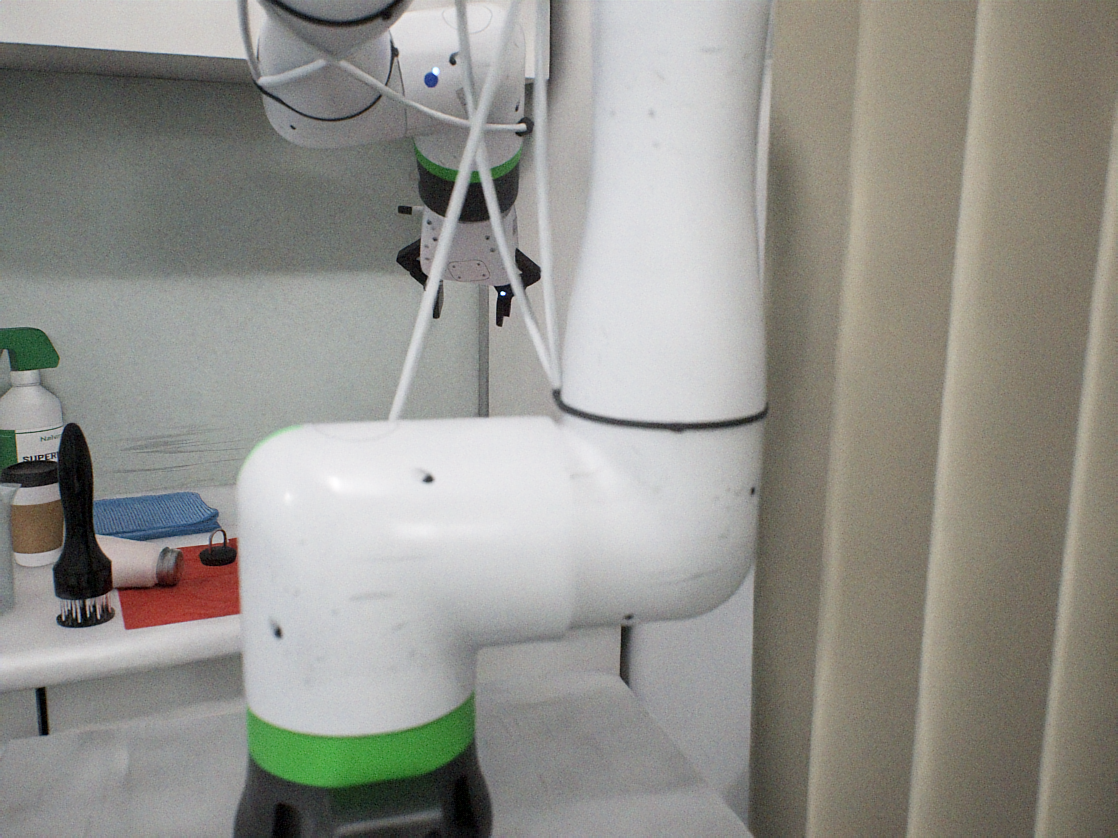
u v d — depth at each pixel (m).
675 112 0.588
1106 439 0.528
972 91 0.570
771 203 0.785
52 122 1.395
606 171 0.615
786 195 0.782
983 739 0.654
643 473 0.620
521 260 1.174
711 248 0.604
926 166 0.670
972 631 0.636
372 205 1.585
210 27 1.173
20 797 0.714
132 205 1.452
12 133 1.379
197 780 0.736
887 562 0.719
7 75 1.366
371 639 0.590
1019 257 0.595
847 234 0.667
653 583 0.633
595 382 0.625
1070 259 0.604
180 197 1.475
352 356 1.614
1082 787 0.567
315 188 1.547
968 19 0.657
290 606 0.589
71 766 0.752
